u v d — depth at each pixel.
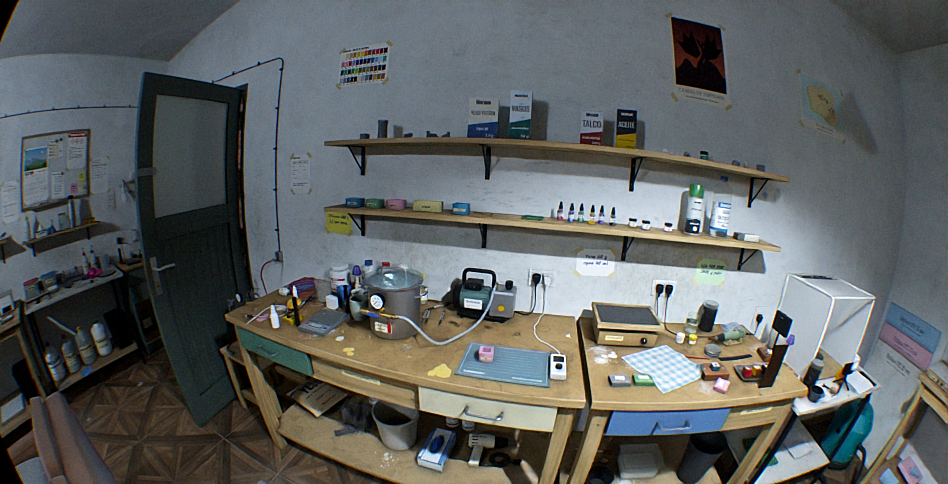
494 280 1.340
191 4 1.165
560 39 1.190
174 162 1.124
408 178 1.440
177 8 1.107
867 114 0.821
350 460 1.206
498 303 1.311
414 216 1.266
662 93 1.151
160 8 0.982
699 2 1.004
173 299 1.153
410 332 1.154
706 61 1.067
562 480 1.184
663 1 1.048
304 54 1.418
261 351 1.034
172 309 1.145
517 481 1.189
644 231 1.136
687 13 1.035
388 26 1.310
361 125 1.434
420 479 1.166
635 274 1.326
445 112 1.348
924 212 0.586
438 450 1.303
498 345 1.146
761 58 0.988
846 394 0.655
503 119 1.308
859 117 0.852
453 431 1.505
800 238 1.107
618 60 1.161
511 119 1.176
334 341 1.064
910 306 0.680
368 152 1.453
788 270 1.151
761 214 1.145
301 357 1.031
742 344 1.064
